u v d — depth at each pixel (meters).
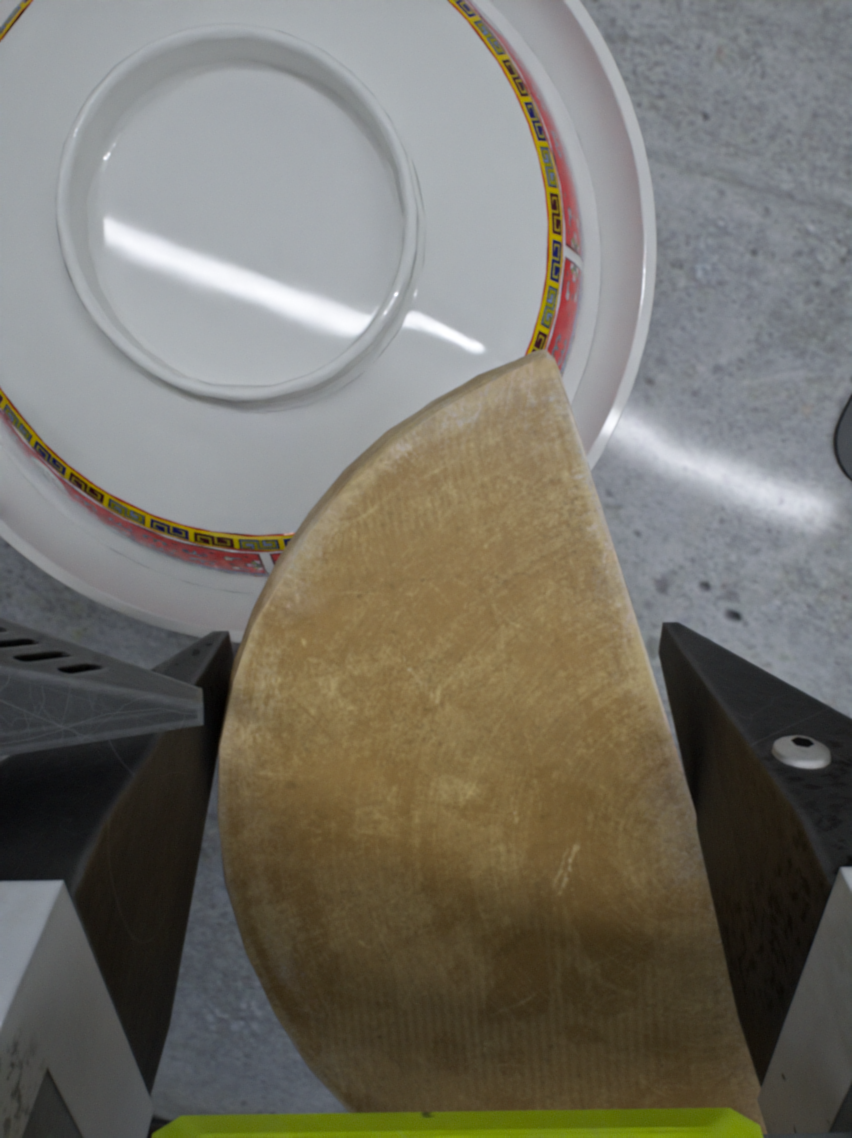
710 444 0.283
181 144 0.169
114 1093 0.087
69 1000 0.077
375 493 0.114
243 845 0.123
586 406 0.213
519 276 0.179
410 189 0.161
